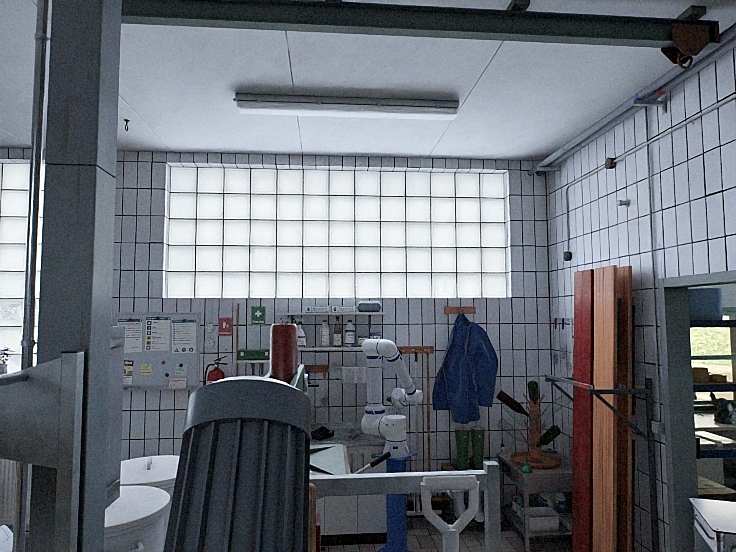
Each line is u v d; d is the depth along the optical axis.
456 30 2.442
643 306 3.465
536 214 4.958
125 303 4.554
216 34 2.749
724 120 2.765
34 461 1.309
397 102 3.553
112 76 1.536
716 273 2.803
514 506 4.474
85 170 1.425
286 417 0.510
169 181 4.784
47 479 1.357
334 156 4.821
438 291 4.946
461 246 5.000
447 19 2.472
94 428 1.421
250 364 4.612
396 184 4.987
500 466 4.606
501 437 4.767
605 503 3.408
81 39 1.450
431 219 4.994
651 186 3.383
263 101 3.481
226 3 2.380
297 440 0.521
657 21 2.557
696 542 2.734
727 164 2.744
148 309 4.569
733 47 2.609
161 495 2.238
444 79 3.282
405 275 4.930
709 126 2.873
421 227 4.978
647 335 3.421
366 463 4.168
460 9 2.454
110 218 1.523
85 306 1.398
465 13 2.481
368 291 4.886
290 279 4.829
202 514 0.441
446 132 4.227
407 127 4.112
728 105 2.738
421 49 2.912
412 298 4.788
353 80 3.290
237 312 4.607
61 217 1.410
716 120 2.822
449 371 4.659
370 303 4.585
